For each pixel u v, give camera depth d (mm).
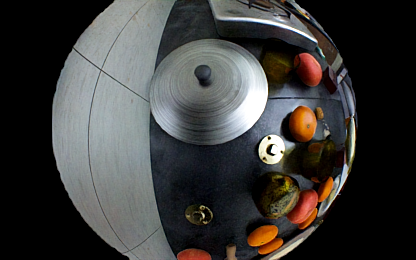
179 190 234
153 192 242
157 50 309
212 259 178
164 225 222
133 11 142
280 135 223
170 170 244
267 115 234
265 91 177
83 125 96
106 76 137
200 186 230
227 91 180
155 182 244
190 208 212
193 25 308
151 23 245
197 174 235
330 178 144
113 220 96
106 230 61
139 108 237
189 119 182
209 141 177
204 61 195
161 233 209
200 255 151
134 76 215
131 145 201
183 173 239
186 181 236
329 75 170
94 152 112
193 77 192
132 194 172
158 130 262
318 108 204
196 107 183
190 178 236
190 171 238
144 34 226
